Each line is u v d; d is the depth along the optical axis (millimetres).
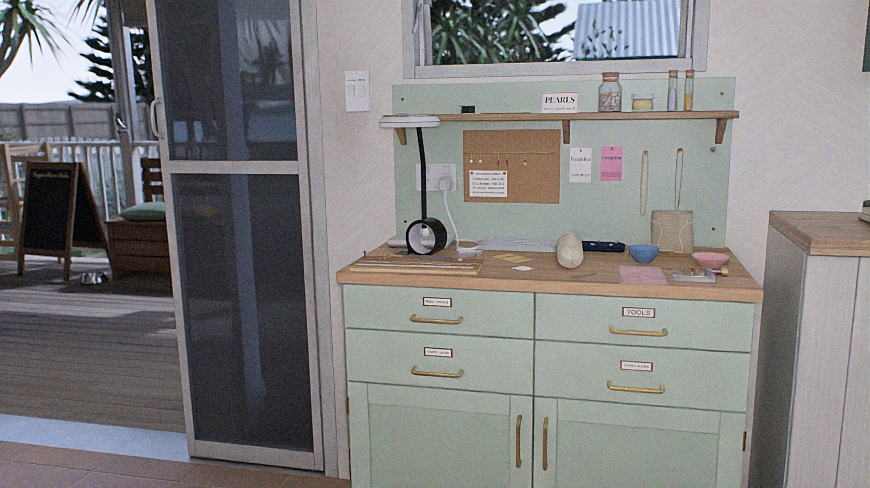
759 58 1731
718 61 1754
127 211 4830
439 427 1643
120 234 4878
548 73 1852
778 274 1671
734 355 1446
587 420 1549
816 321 1462
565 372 1539
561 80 1851
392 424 1671
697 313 1447
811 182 1758
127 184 5370
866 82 1686
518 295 1530
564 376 1541
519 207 1924
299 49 2022
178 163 2187
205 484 2229
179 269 2265
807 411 1502
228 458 2361
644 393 1507
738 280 1485
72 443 2510
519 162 1894
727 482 1502
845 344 1457
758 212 1801
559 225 1908
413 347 1613
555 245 1818
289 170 2103
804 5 1685
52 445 2504
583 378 1532
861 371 1460
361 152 2021
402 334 1613
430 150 1951
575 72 1835
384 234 2054
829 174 1744
